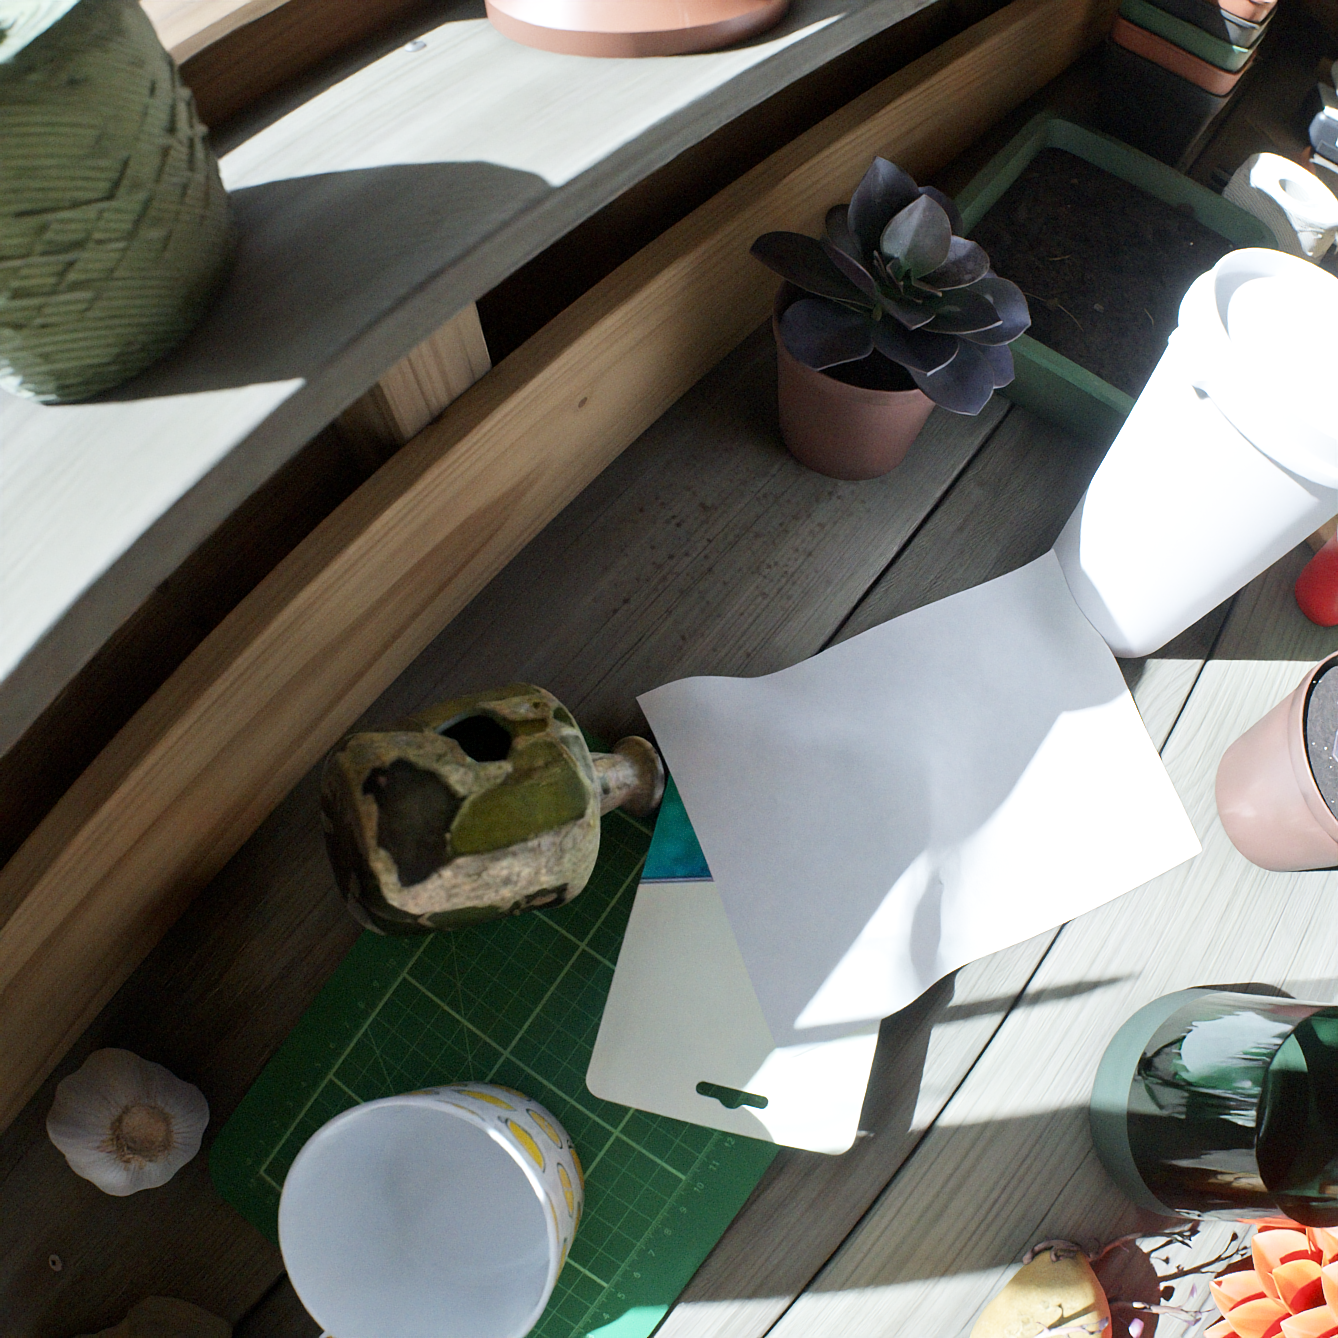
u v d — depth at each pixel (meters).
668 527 0.379
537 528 0.373
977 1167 0.276
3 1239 0.253
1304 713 0.273
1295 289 0.233
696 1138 0.281
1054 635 0.356
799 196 0.367
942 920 0.304
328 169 0.170
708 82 0.181
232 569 0.347
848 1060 0.271
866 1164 0.279
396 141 0.173
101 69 0.099
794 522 0.380
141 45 0.106
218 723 0.267
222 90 0.176
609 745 0.341
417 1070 0.289
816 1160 0.280
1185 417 0.237
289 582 0.268
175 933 0.309
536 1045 0.294
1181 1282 0.253
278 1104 0.282
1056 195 0.423
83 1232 0.259
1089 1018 0.296
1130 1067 0.259
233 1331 0.254
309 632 0.282
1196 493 0.248
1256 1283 0.236
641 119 0.174
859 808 0.304
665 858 0.299
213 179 0.139
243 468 0.144
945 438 0.399
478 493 0.317
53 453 0.139
